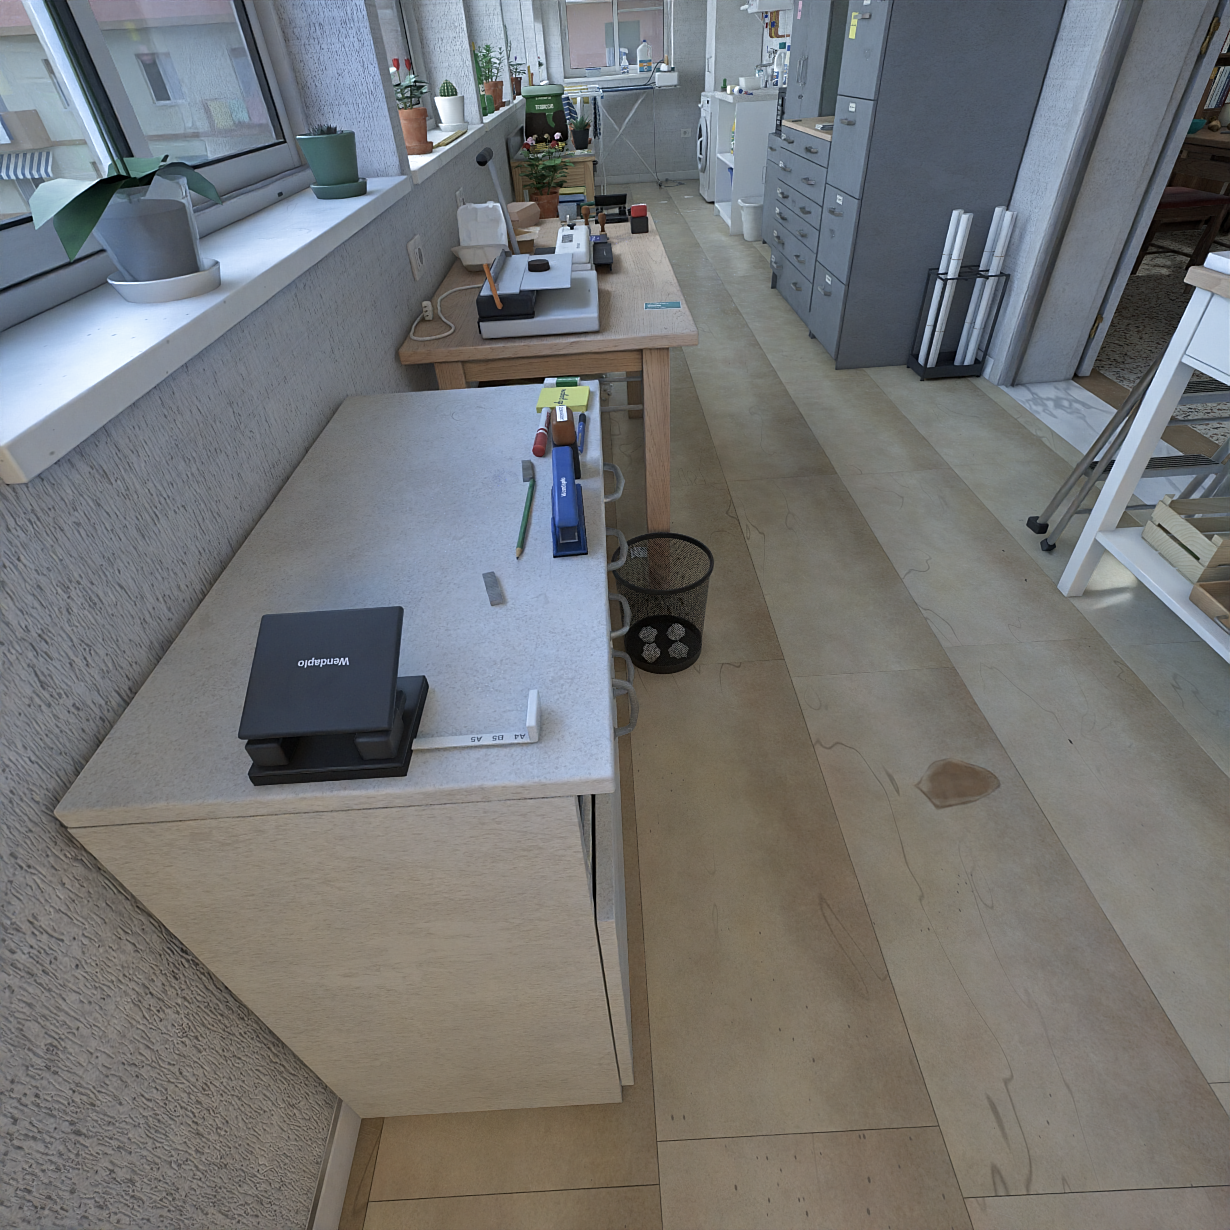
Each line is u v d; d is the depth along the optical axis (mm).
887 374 3081
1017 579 1888
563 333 1418
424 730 542
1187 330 1390
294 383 955
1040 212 2555
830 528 2135
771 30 5704
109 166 769
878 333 3058
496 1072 894
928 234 2809
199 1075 664
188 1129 644
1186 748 1424
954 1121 959
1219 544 1437
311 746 516
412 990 722
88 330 693
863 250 2838
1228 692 1534
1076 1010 1058
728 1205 902
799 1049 1036
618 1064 897
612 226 2299
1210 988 1073
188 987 655
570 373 1518
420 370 1606
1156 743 1437
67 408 535
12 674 489
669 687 1639
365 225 1291
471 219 1936
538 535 756
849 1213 890
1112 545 1638
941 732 1489
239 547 790
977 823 1314
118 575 597
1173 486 2215
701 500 2311
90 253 837
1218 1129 938
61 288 783
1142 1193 891
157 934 618
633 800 1396
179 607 676
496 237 1947
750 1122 970
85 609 558
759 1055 1033
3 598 486
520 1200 918
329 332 1089
